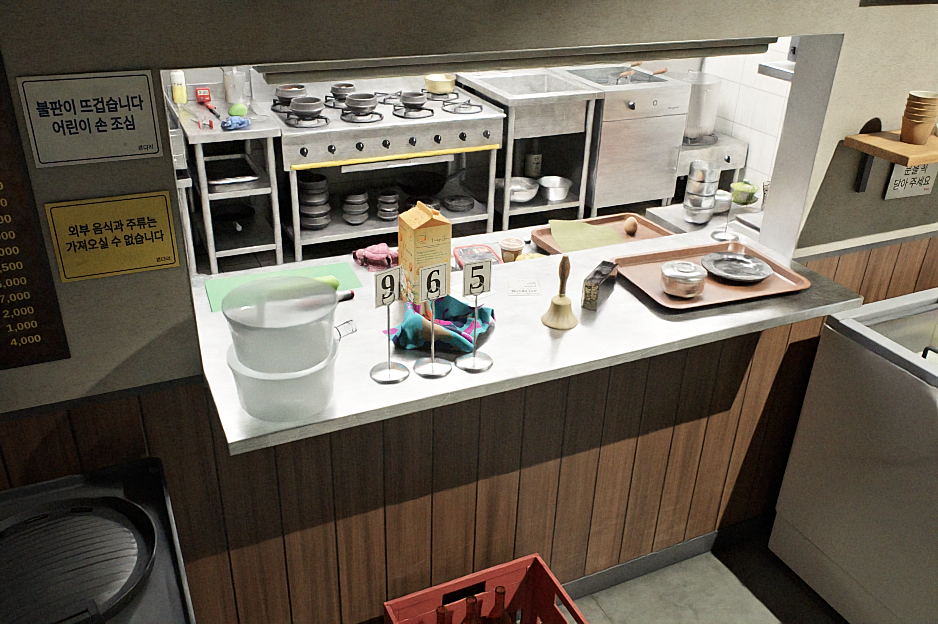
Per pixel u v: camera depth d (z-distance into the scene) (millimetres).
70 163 1294
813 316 1894
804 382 2401
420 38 1452
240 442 1378
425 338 1642
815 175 2037
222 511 1716
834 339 2155
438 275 1513
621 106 4623
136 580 1293
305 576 1896
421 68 1521
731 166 5330
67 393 1461
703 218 2732
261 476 1720
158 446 1585
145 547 1357
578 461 2128
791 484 2394
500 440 1973
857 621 2266
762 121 5192
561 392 1990
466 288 1536
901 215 2253
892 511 2081
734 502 2520
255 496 1736
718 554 2562
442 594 2044
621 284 1966
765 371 2299
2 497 1450
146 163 1347
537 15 1529
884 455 2073
